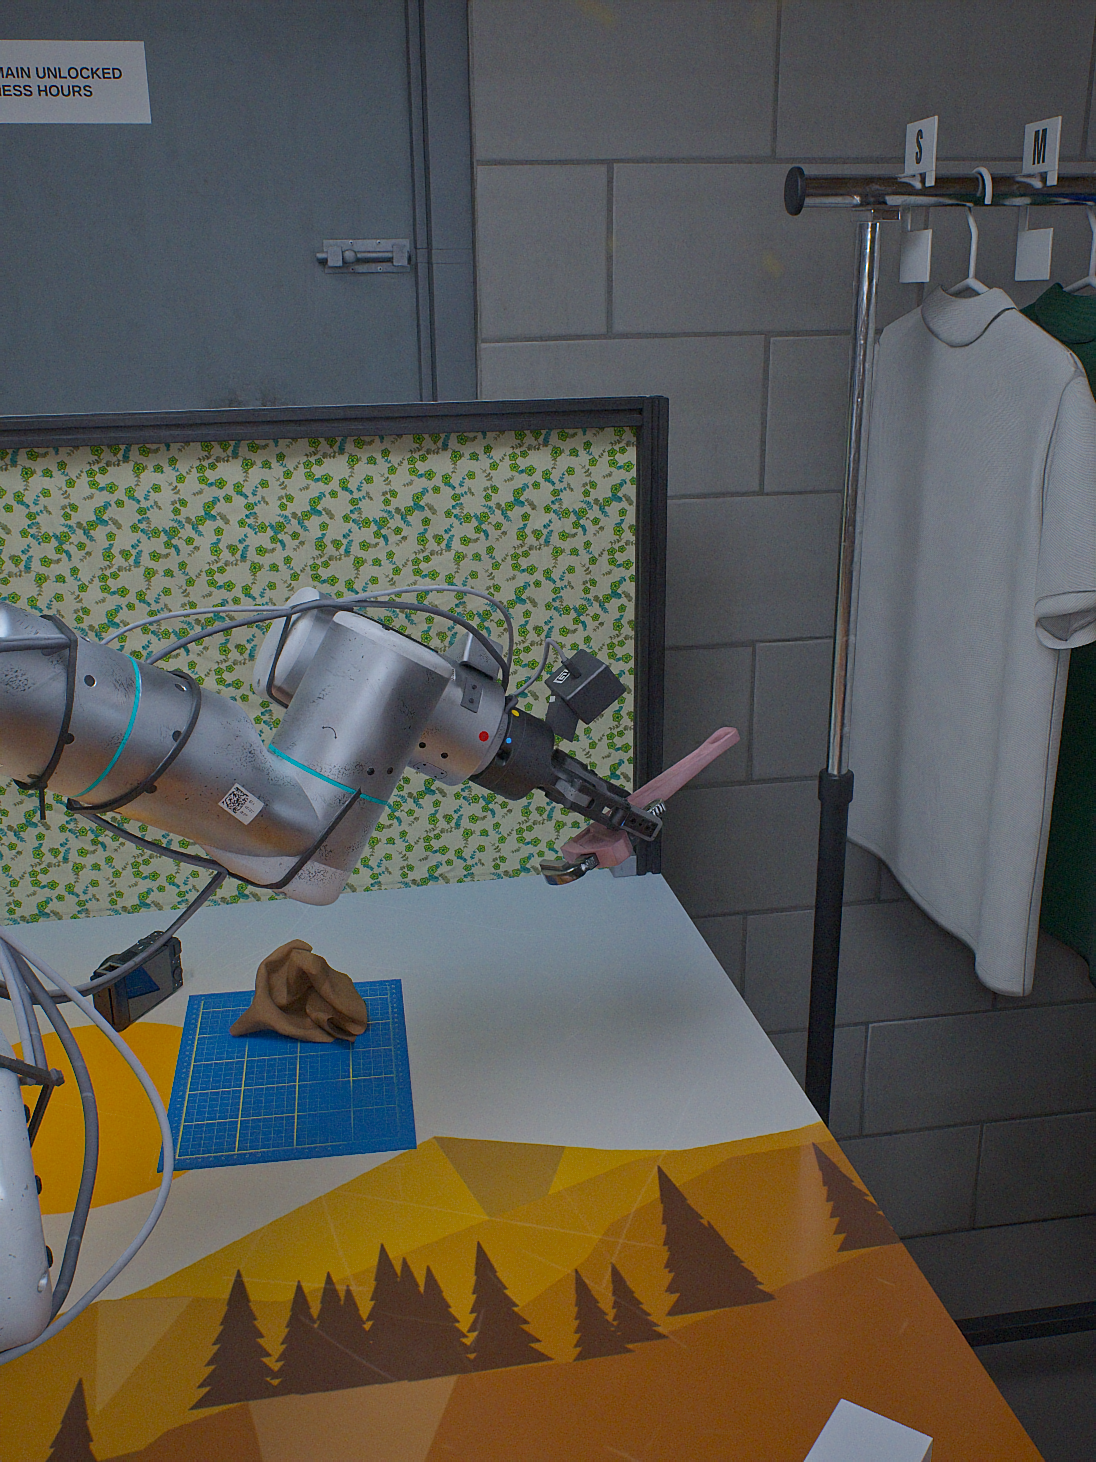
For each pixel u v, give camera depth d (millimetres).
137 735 945
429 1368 1014
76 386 1829
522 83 1685
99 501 1538
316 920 1674
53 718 906
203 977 1548
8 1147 548
